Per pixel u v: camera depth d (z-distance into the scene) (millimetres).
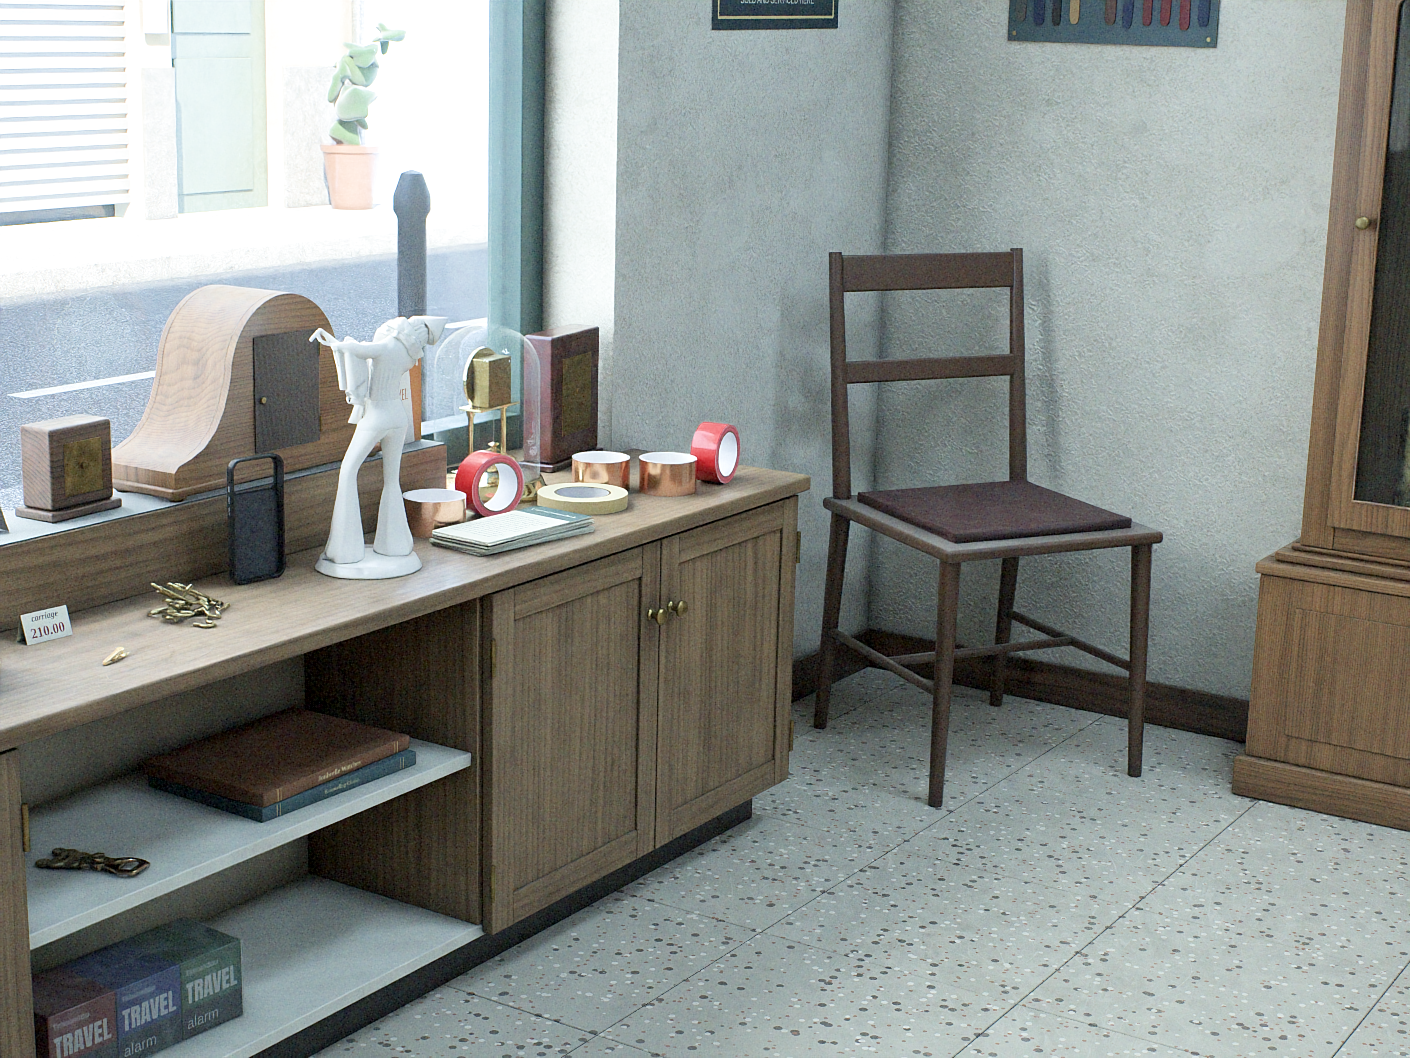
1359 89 3427
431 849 2904
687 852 3393
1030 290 4060
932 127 4109
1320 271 3756
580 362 3415
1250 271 3824
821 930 3115
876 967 2997
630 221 3483
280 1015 2609
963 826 3534
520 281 3495
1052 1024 2838
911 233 4173
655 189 3529
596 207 3463
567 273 3517
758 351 3873
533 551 2876
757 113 3755
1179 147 3854
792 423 4012
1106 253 3965
